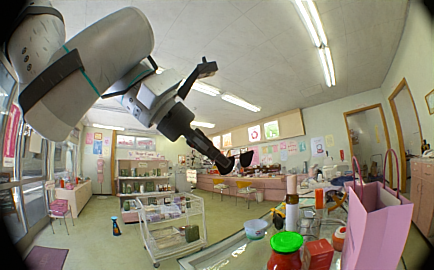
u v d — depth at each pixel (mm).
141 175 2409
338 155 2559
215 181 4162
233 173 4599
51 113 67
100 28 88
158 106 210
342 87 2109
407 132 1452
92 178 3187
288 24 1006
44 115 59
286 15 902
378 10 406
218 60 1599
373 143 3066
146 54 170
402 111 1582
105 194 3389
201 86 2086
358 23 698
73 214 1299
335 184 894
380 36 684
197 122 4091
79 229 1056
